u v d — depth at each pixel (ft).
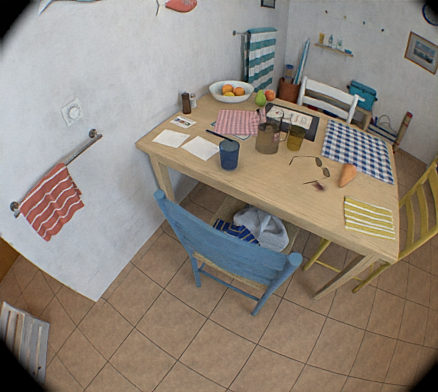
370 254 2.061
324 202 2.272
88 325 3.102
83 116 2.063
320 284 3.909
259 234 3.044
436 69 3.868
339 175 2.570
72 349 2.615
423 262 3.836
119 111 2.552
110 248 3.364
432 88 4.478
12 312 2.310
